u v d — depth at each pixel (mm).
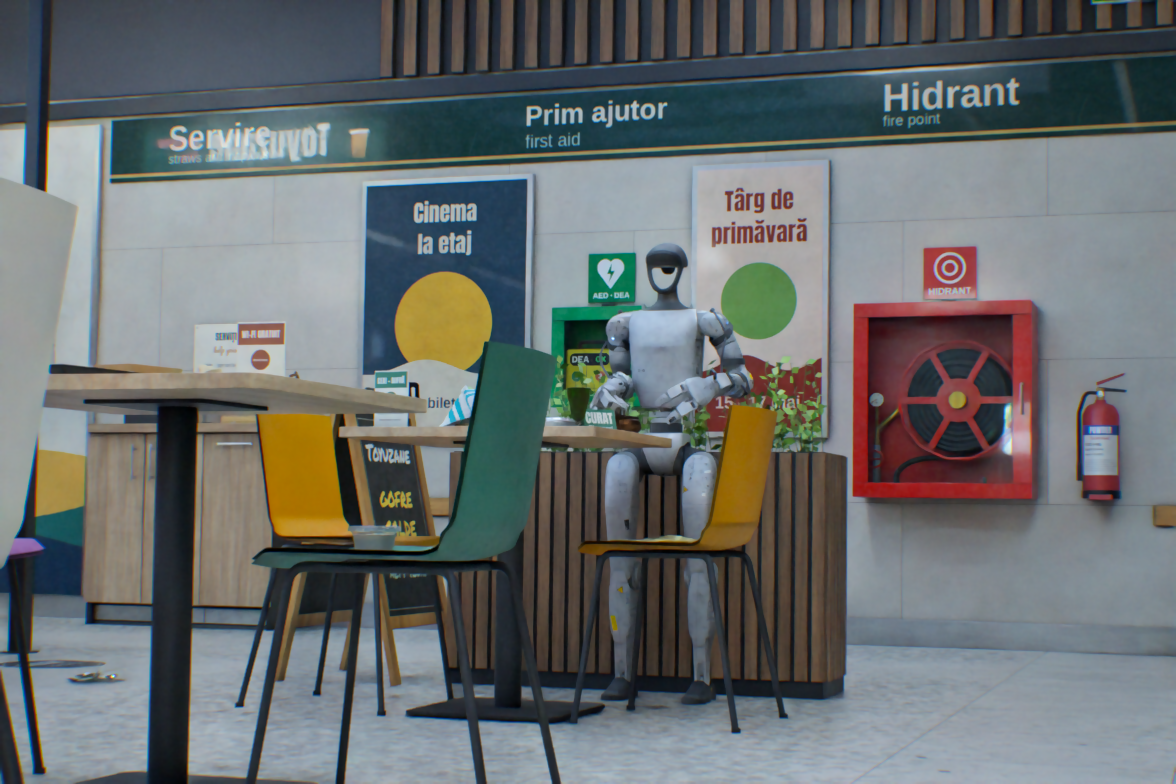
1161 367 7727
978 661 7150
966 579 7920
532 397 3261
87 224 9356
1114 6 7874
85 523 9245
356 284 8903
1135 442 7741
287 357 8993
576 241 8568
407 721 4778
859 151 8182
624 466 5496
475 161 8742
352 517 6125
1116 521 7744
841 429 8129
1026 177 7949
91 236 9344
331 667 6441
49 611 9308
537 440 3355
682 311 5502
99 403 3377
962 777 3869
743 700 5463
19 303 1698
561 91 8638
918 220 8081
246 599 8460
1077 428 7708
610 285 8494
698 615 5413
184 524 3422
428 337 8732
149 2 9337
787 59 8279
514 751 4195
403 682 5898
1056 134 7913
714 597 4693
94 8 9436
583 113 8588
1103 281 7822
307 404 3448
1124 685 6164
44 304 1746
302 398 3272
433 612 6104
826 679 5532
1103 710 5318
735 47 8347
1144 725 4932
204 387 3050
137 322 9265
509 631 5004
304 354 8965
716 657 5624
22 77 9544
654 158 8475
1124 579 7720
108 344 9309
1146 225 7782
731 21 8361
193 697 5325
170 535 3412
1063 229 7887
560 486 5814
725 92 8382
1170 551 7670
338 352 8909
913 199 8094
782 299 8214
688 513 5401
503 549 3397
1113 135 7847
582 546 4825
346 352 8896
